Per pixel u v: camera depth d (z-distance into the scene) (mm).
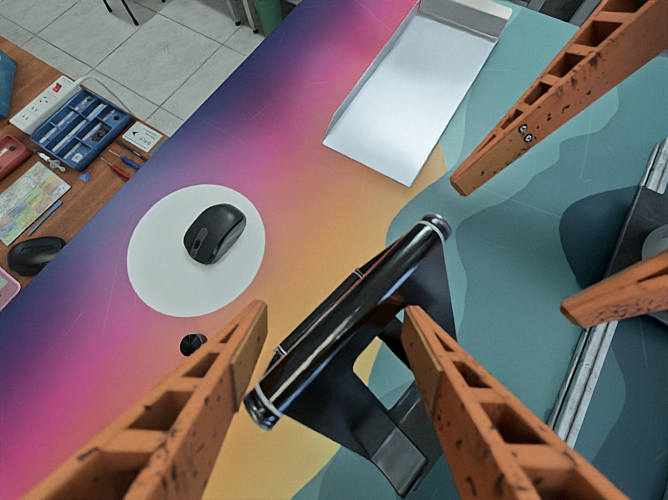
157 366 362
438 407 65
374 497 312
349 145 453
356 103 479
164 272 401
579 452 318
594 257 385
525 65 493
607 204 408
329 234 409
